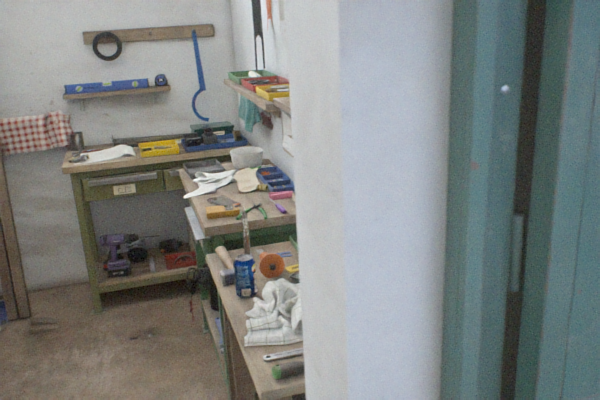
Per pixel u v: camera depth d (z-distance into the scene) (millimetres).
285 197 2356
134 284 3320
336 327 771
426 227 719
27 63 3255
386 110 659
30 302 3483
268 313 1601
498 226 706
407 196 699
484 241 689
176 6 3382
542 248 685
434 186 705
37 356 2932
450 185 700
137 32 3347
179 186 3208
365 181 678
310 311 886
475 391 755
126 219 3666
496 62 640
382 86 649
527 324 732
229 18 3484
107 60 3309
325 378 858
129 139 3420
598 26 606
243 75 2791
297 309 1558
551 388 742
